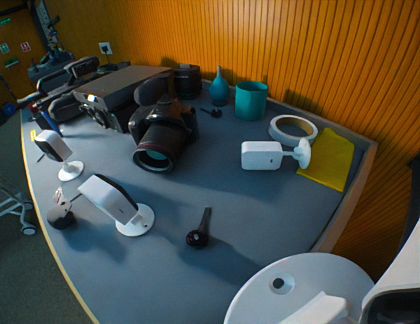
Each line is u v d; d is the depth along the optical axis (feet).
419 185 0.772
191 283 0.653
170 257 0.735
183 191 0.979
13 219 3.848
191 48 1.753
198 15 1.383
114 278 0.661
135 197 0.962
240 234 0.798
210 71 1.827
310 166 1.048
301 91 1.324
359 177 0.867
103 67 2.570
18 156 5.878
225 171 1.063
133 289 0.631
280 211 0.866
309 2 0.791
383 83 0.846
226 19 1.261
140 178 1.054
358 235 1.777
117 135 1.371
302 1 0.812
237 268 0.690
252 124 1.379
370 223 1.561
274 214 0.857
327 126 1.254
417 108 0.765
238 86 1.338
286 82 1.360
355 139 1.145
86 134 1.421
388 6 0.514
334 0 0.687
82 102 1.354
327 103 1.235
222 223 0.842
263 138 1.257
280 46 1.169
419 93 0.706
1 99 8.565
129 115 1.328
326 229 0.752
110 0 1.903
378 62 0.786
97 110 1.343
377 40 0.700
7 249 3.197
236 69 1.598
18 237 3.476
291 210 0.865
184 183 1.016
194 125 1.156
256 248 0.746
